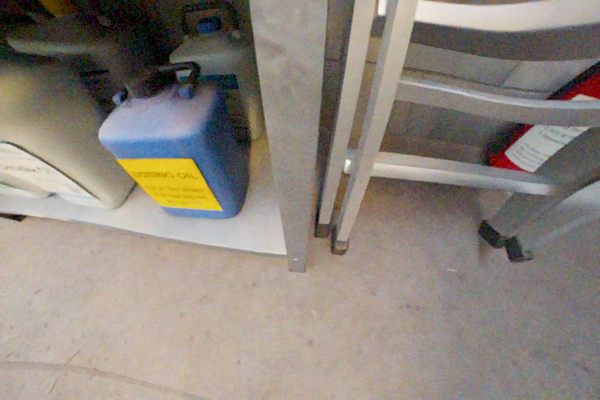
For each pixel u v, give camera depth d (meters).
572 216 0.283
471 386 0.341
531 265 0.463
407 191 0.605
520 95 0.516
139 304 0.440
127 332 0.403
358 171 0.276
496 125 0.617
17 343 0.393
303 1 0.077
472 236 0.519
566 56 0.227
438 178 0.328
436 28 0.190
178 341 0.401
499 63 0.459
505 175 0.328
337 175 0.371
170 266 0.494
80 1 0.449
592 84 0.383
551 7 0.167
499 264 0.470
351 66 0.245
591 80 0.385
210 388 0.353
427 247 0.510
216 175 0.324
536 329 0.388
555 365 0.359
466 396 0.333
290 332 0.418
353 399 0.341
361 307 0.441
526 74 0.469
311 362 0.383
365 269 0.488
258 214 0.439
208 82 0.292
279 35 0.091
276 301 0.454
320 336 0.412
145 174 0.309
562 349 0.372
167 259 0.504
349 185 0.322
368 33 0.215
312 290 0.466
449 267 0.478
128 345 0.389
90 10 0.461
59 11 0.338
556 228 0.300
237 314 0.438
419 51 0.485
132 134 0.242
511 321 0.397
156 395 0.343
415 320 0.418
